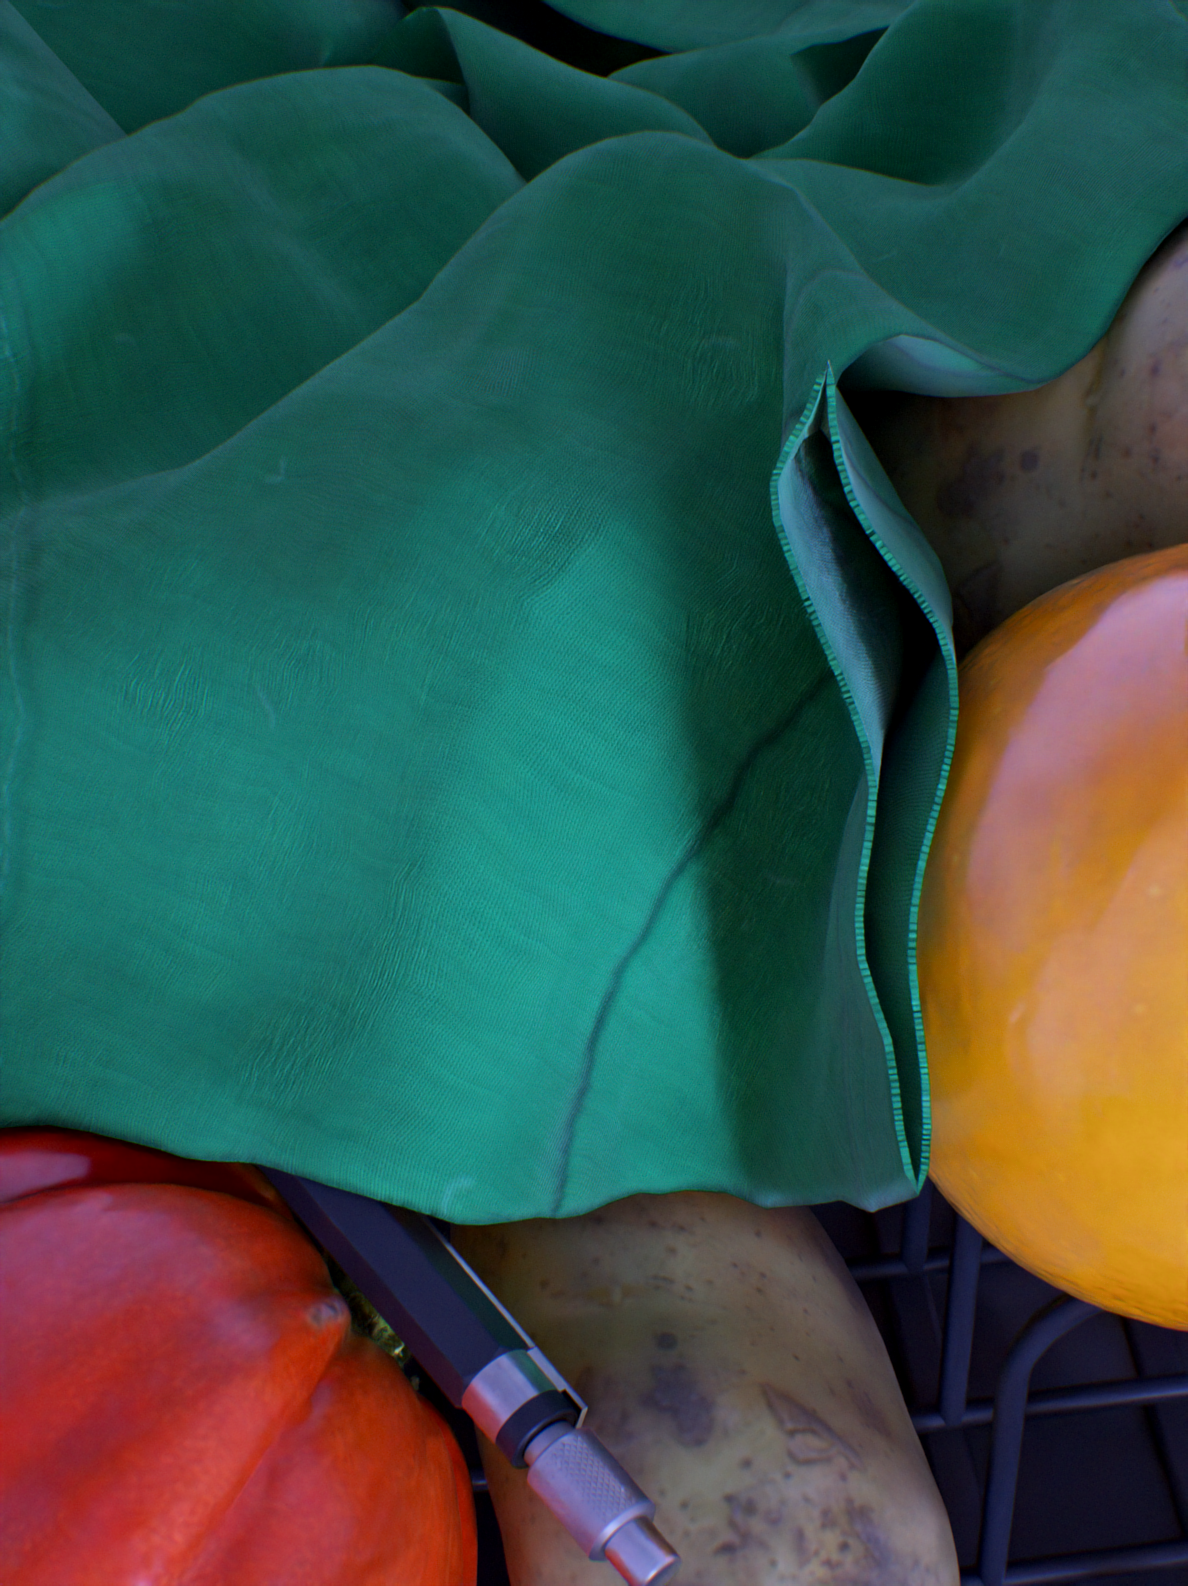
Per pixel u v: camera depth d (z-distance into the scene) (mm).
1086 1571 452
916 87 472
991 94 469
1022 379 397
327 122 492
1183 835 354
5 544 434
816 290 394
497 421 413
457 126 498
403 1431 393
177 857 411
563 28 574
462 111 507
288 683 407
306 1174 397
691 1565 396
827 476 398
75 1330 383
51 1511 375
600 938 403
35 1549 374
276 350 463
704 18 536
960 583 414
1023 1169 370
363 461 414
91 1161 405
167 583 416
